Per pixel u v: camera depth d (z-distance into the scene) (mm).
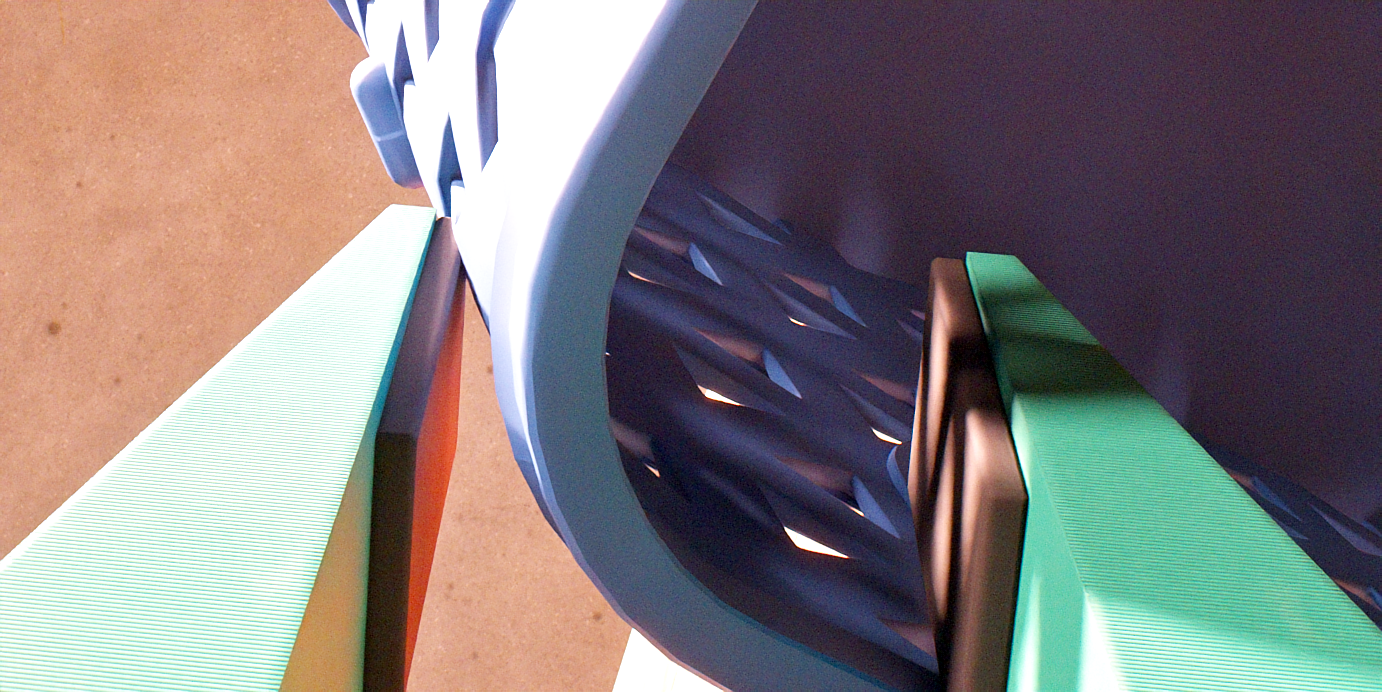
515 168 138
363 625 132
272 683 99
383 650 134
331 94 1404
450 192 167
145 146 1430
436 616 1300
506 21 153
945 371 147
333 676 119
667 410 167
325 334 138
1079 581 113
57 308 1417
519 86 141
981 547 129
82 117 1447
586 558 131
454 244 157
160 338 1392
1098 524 118
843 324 219
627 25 129
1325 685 104
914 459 159
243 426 125
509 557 1298
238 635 103
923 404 157
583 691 1267
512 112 141
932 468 150
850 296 231
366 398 129
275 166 1402
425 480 139
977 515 130
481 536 1306
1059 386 136
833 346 209
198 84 1431
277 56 1421
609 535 131
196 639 103
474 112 153
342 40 1412
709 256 216
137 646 102
